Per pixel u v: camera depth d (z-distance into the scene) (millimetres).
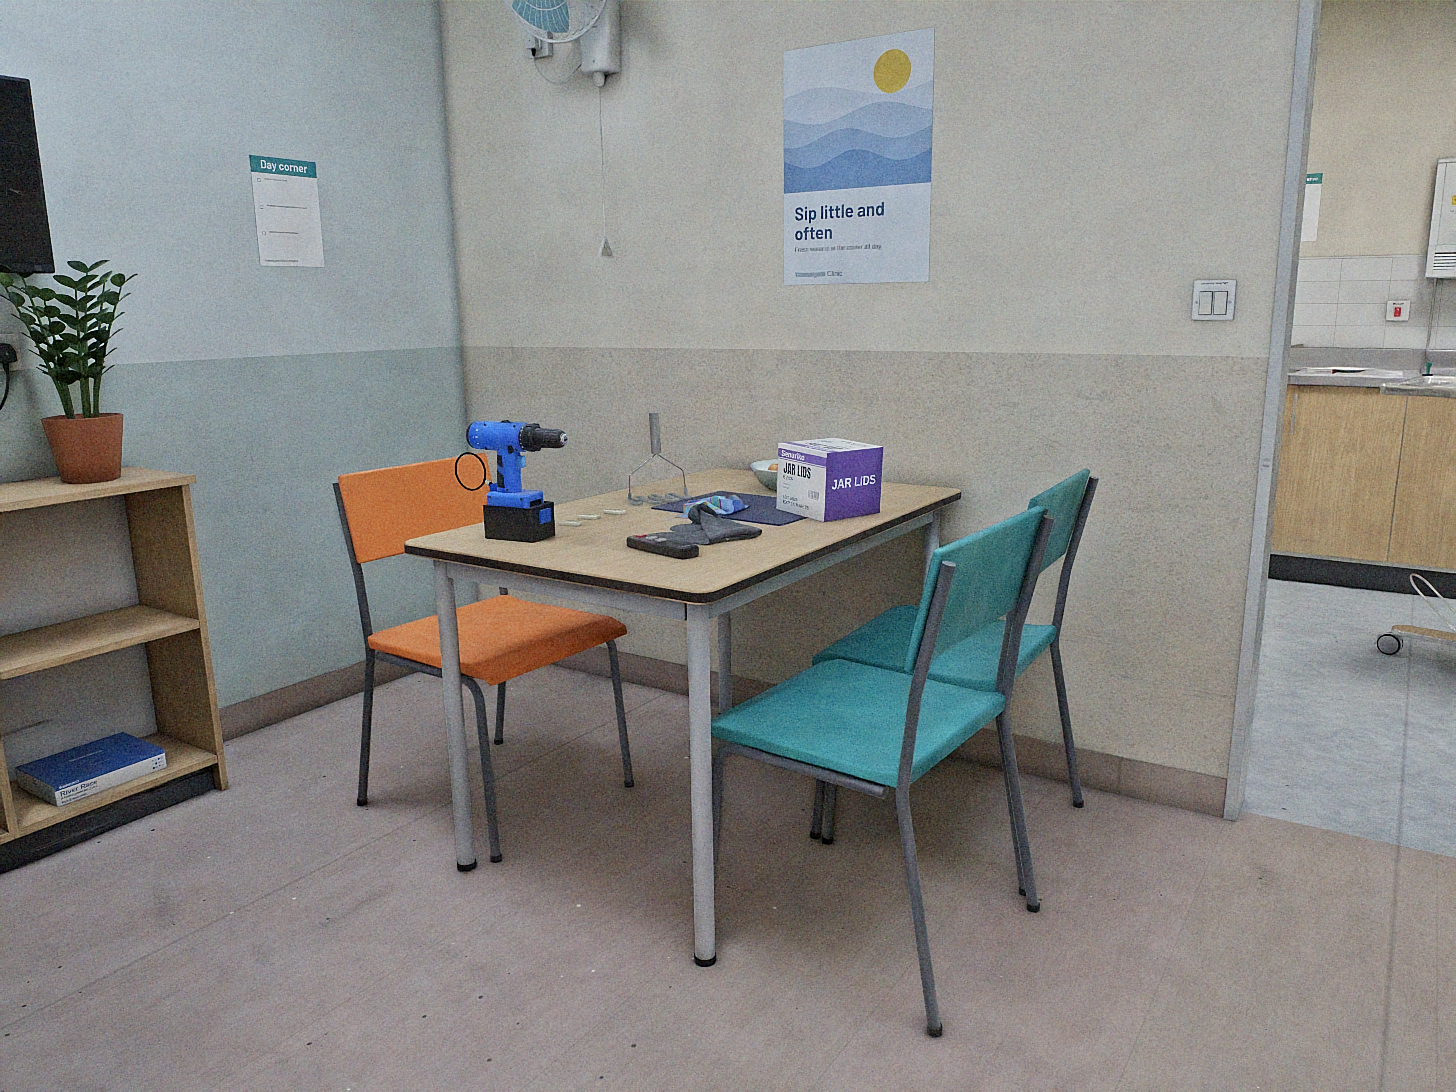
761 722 1927
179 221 2719
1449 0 4294
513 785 2698
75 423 2354
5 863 2284
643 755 2872
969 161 2506
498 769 2794
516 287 3380
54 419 2434
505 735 3018
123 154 2582
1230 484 2326
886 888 2197
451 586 2153
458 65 3336
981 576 1775
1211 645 2414
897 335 2694
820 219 2748
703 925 1923
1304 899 2124
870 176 2649
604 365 3242
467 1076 1664
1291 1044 1705
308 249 3043
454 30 3317
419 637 2468
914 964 1939
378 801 2616
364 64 3128
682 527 2205
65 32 2437
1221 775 2457
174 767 2585
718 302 2971
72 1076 1662
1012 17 2388
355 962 1962
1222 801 2463
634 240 3089
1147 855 2310
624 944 2013
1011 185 2463
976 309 2567
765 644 3110
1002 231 2496
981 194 2506
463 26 3293
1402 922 2036
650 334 3123
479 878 2254
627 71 2989
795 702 2022
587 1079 1656
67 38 2442
